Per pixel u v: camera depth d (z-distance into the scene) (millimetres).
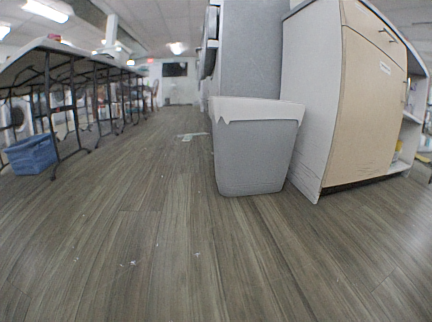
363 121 473
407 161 796
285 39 679
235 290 297
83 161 910
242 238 451
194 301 265
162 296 264
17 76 439
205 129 1910
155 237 429
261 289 297
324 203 605
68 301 162
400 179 785
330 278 296
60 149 1161
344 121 454
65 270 233
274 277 325
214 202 616
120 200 573
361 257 330
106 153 1075
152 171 836
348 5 284
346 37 337
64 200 497
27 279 130
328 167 522
